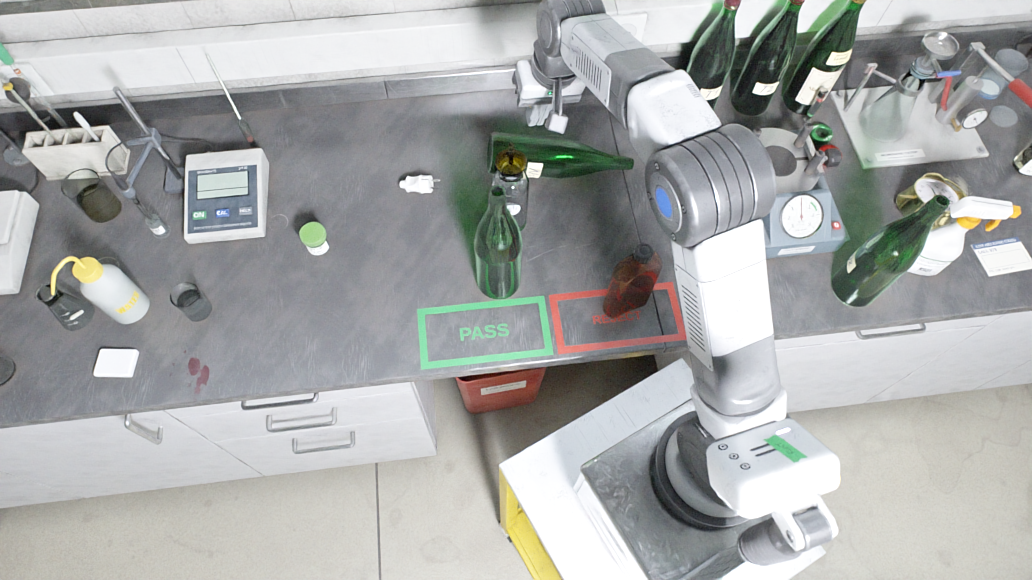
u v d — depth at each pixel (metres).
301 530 1.985
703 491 0.876
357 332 1.301
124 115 1.511
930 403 2.181
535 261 1.377
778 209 1.324
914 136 1.522
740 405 0.747
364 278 1.355
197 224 1.368
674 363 1.311
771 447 0.566
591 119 1.548
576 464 1.221
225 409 1.410
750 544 0.616
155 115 1.523
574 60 0.810
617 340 1.299
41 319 1.307
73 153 1.397
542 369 1.852
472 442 2.108
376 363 1.273
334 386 1.255
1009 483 2.068
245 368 1.266
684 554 0.929
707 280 0.676
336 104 1.561
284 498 2.026
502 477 1.261
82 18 1.303
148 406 1.232
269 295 1.335
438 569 1.941
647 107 0.673
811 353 1.565
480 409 2.106
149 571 1.930
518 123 1.541
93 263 1.179
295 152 1.496
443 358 1.279
